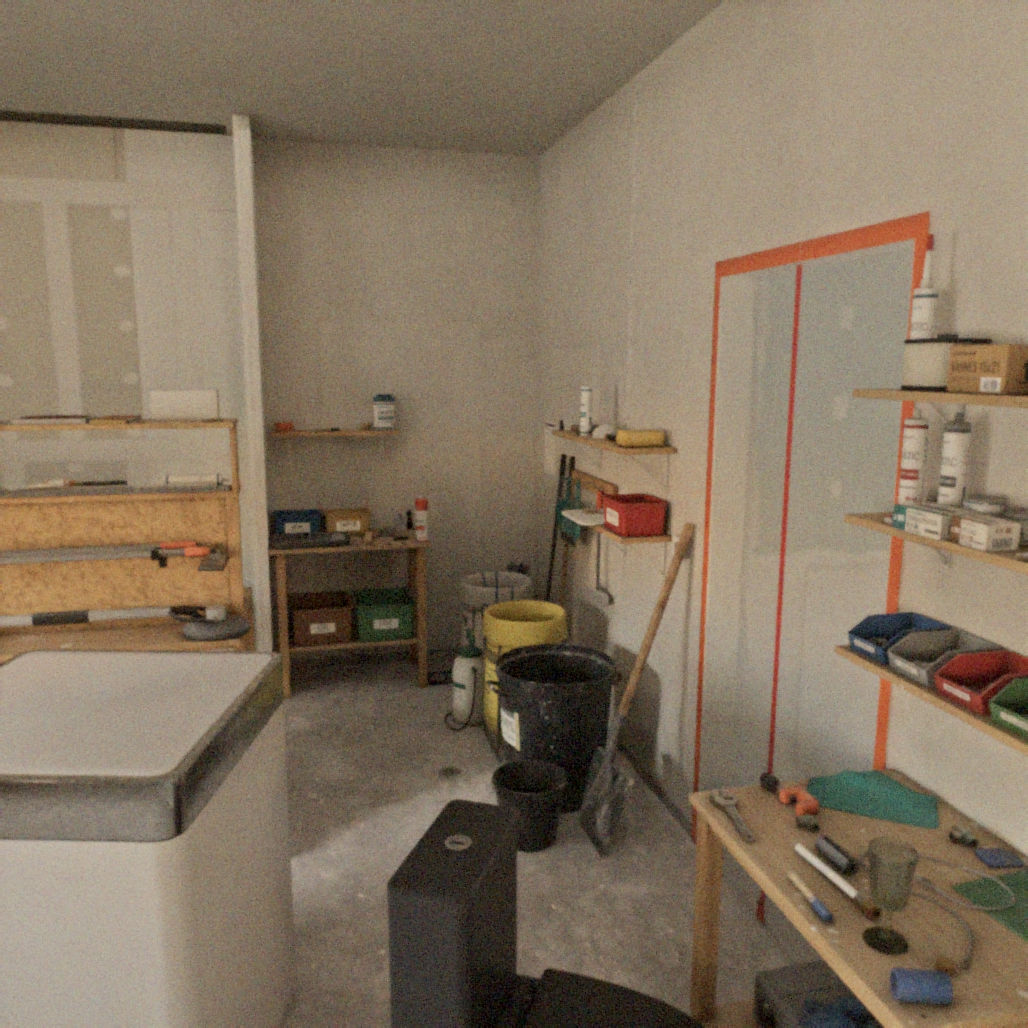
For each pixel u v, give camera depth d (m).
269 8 2.897
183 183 4.482
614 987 1.890
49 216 4.362
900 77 2.027
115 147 4.383
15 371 4.442
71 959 1.693
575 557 4.579
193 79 3.628
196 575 3.269
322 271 4.774
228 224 4.565
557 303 4.724
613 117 3.815
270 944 2.235
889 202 2.080
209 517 3.245
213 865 1.829
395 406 4.990
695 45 3.030
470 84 3.679
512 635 3.869
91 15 2.962
